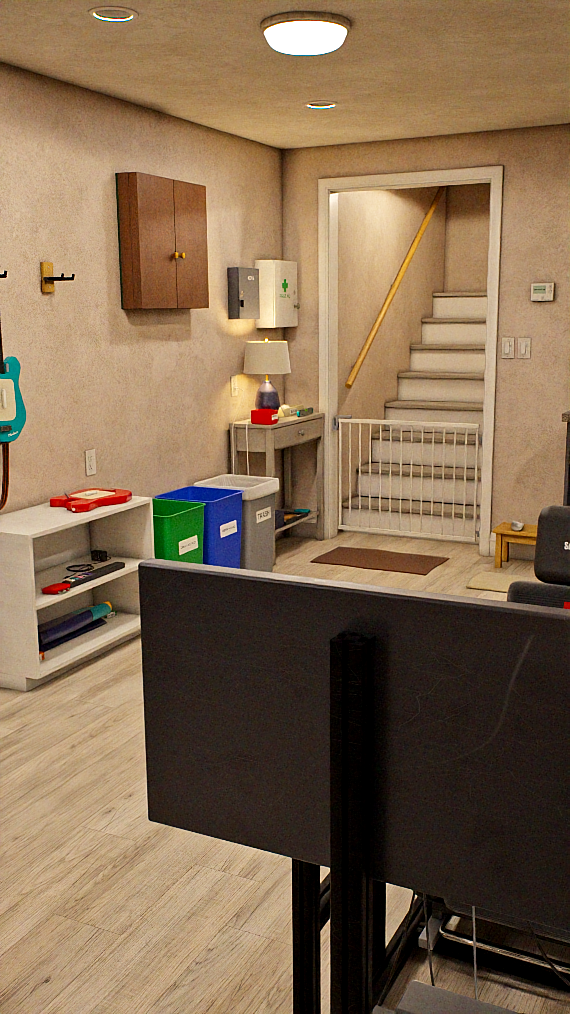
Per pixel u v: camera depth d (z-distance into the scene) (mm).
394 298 6945
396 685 1124
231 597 1201
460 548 5941
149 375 4832
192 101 4509
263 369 5438
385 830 1165
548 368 5424
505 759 1081
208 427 5373
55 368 4203
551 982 2097
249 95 4392
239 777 1246
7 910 2401
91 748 3274
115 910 2395
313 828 1210
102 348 4482
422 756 1126
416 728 1122
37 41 3503
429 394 7067
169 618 1248
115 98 4426
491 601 1074
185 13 3180
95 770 3118
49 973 2174
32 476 4128
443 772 1118
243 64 3839
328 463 6119
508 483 5642
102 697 3703
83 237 4301
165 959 2214
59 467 4279
